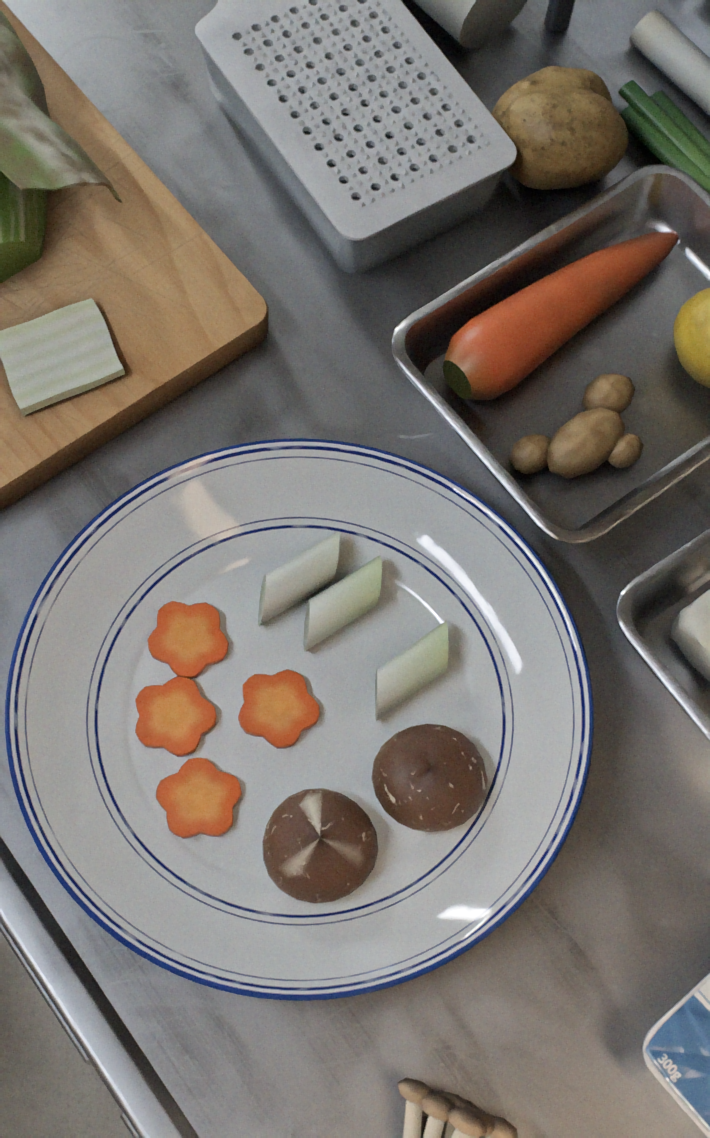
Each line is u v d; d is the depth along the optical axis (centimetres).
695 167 92.2
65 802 74.7
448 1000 74.7
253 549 81.7
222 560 81.4
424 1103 70.0
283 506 82.0
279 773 77.5
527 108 87.6
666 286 90.7
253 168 92.4
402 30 90.2
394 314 89.1
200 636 79.3
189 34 95.9
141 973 74.4
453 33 94.3
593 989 75.3
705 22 97.1
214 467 81.1
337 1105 72.6
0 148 79.1
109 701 78.1
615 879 77.4
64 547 82.5
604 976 75.6
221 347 84.9
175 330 85.0
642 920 76.7
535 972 75.4
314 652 80.0
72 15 95.9
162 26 96.0
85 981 73.9
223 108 93.9
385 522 81.9
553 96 87.9
